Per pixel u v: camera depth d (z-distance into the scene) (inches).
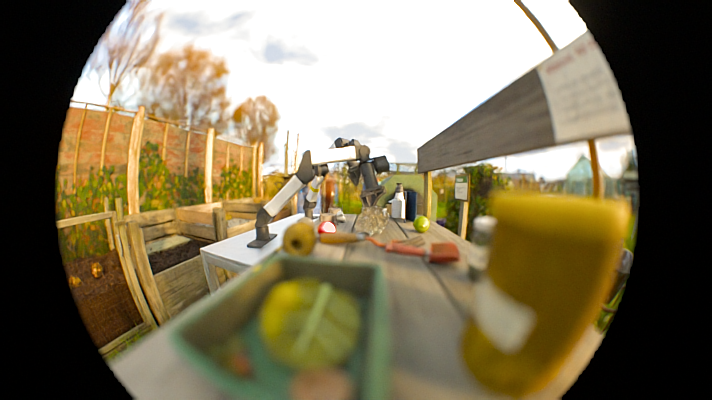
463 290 9.27
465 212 41.39
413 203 31.88
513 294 2.91
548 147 5.97
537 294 2.16
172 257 36.69
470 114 15.44
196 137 76.08
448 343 5.34
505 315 2.93
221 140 98.27
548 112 5.23
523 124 7.97
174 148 61.26
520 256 2.98
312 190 47.64
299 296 8.38
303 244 14.77
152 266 27.85
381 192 27.61
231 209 92.86
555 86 3.84
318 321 7.39
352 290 10.04
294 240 15.58
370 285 9.79
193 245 49.89
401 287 10.84
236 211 100.99
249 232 34.51
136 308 15.61
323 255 16.85
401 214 35.32
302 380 3.60
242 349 4.77
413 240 19.29
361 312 8.23
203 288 42.67
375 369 3.17
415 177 55.59
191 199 75.77
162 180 54.81
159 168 52.37
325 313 8.03
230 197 110.67
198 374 2.65
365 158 28.24
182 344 2.47
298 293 8.52
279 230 37.67
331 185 202.56
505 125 10.12
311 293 9.08
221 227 55.00
